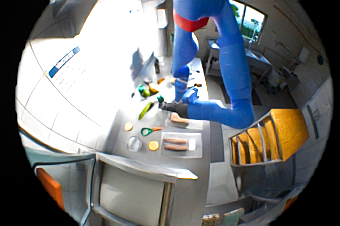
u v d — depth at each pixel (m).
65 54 0.168
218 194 0.765
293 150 0.254
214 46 1.564
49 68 0.107
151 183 0.249
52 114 0.138
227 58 0.158
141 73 0.937
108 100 0.515
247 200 0.464
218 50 1.543
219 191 0.797
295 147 0.258
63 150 0.150
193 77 0.958
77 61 0.243
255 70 2.260
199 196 0.333
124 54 0.614
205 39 1.910
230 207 0.473
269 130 0.558
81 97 0.303
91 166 0.204
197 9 0.112
